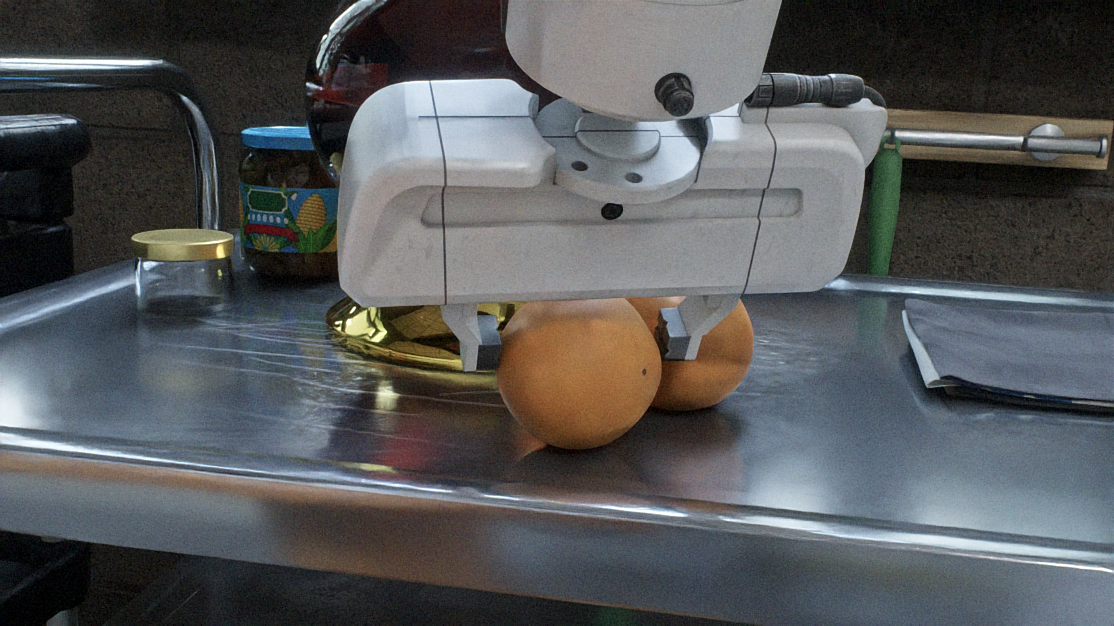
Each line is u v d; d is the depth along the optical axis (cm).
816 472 46.3
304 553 41.9
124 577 146.2
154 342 61.9
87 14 130.1
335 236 79.5
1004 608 37.6
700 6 31.9
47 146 82.6
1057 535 40.9
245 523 42.1
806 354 65.4
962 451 49.7
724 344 50.6
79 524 43.4
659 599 39.7
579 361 44.0
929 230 116.0
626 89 33.7
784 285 44.3
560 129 39.9
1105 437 52.5
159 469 42.2
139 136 132.5
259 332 65.0
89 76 75.1
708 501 40.6
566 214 40.1
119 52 130.3
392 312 61.8
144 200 133.8
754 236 42.2
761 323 72.8
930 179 115.1
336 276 82.0
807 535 38.4
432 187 37.4
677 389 50.9
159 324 65.9
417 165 36.2
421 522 40.8
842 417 53.8
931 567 37.7
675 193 38.8
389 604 88.0
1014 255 114.8
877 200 105.2
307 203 77.9
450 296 41.4
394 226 38.5
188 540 42.7
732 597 39.2
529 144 37.5
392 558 41.3
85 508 43.2
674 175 38.6
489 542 40.4
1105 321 67.6
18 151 79.6
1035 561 37.2
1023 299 83.7
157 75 83.6
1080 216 112.7
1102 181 111.5
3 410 49.6
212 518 42.3
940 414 54.9
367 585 91.0
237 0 126.0
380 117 38.2
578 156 38.8
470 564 40.8
